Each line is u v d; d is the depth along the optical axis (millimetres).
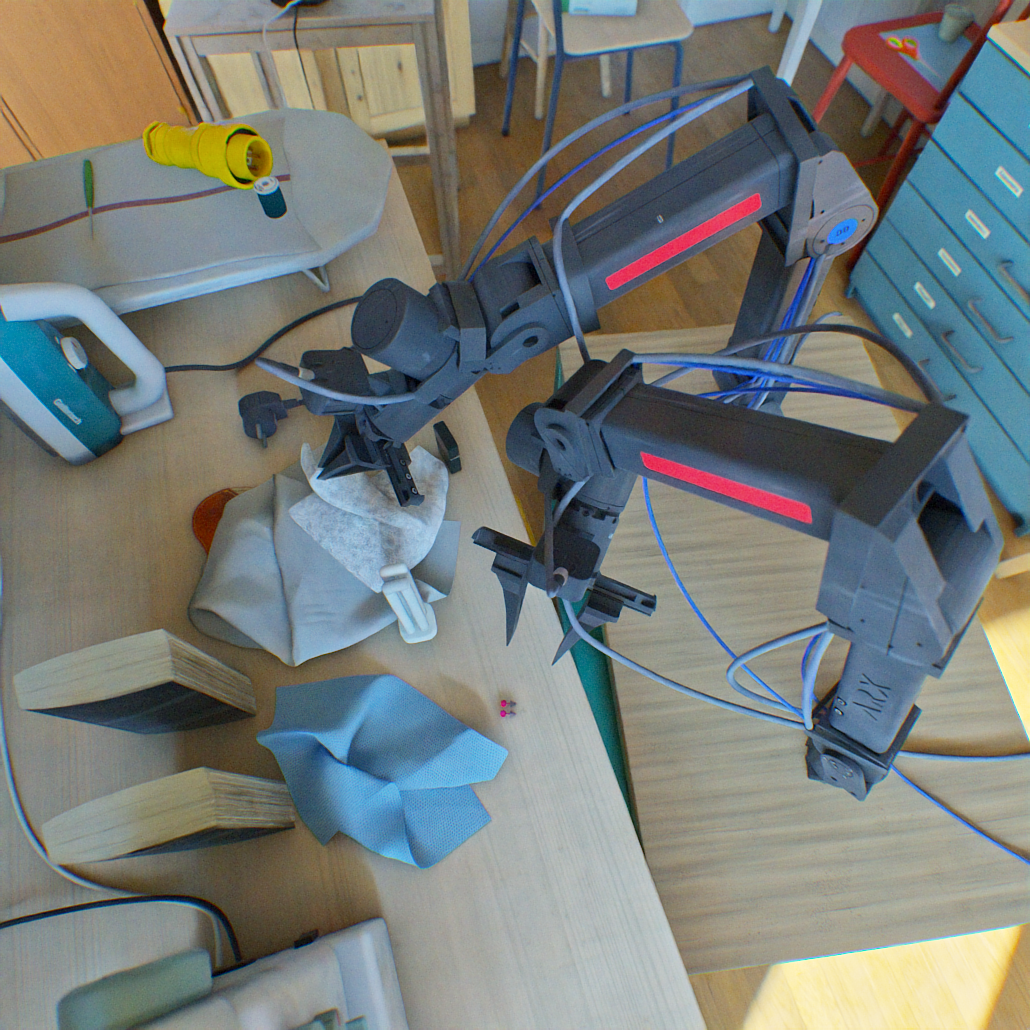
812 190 458
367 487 663
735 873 635
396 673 656
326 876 577
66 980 541
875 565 348
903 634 374
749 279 627
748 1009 1130
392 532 684
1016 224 1288
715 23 2455
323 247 788
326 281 877
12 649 665
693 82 2289
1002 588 1469
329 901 569
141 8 1567
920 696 709
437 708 636
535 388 1707
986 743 687
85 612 683
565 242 499
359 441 593
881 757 542
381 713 638
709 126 2181
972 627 742
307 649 640
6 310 608
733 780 672
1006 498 1546
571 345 918
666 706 705
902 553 332
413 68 1918
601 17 1679
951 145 1374
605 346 918
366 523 674
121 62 1652
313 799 592
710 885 630
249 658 662
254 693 647
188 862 581
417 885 574
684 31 1652
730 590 762
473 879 577
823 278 583
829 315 939
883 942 609
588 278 496
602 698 1219
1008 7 1265
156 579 699
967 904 622
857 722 529
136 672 483
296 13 1166
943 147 1394
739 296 1848
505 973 546
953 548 372
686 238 490
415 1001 537
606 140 2147
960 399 1545
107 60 1638
